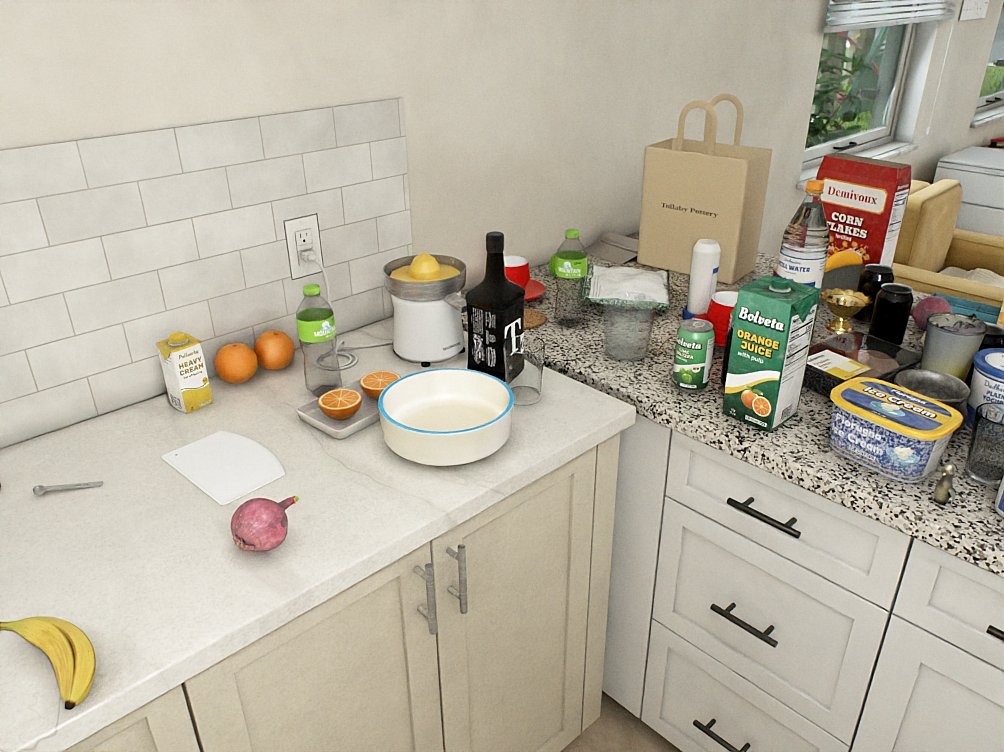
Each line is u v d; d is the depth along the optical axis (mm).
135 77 1222
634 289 1719
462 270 1524
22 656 877
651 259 1992
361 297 1660
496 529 1263
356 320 1671
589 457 1370
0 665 866
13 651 883
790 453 1221
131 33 1198
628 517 1554
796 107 2664
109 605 947
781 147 2684
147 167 1275
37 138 1158
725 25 2233
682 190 1869
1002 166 3373
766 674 1419
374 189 1592
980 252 3212
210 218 1376
